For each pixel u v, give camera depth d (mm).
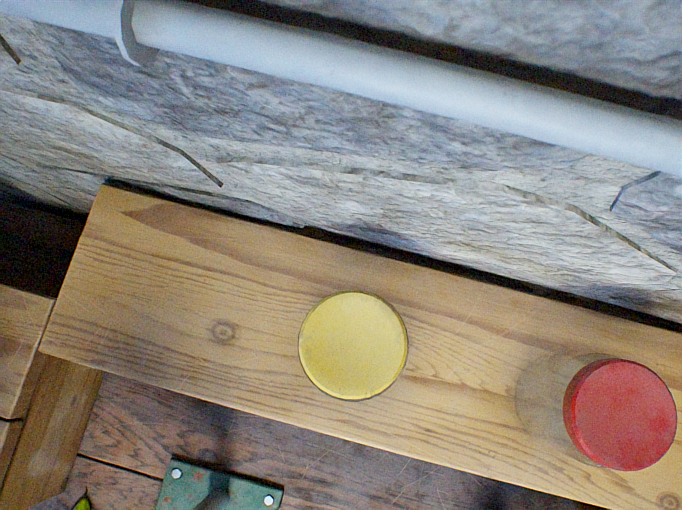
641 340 436
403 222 357
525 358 432
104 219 454
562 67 152
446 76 146
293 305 439
